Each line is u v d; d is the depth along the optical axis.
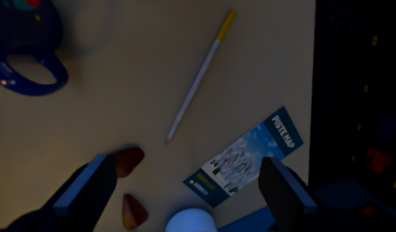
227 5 0.217
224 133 0.290
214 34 0.227
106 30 0.202
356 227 0.060
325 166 1.520
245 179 0.336
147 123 0.256
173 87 0.244
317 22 1.009
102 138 0.252
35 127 0.228
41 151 0.242
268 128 0.300
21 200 0.265
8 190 0.254
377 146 1.245
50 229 0.054
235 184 0.336
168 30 0.215
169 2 0.204
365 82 1.161
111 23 0.201
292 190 0.076
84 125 0.240
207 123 0.276
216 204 0.348
